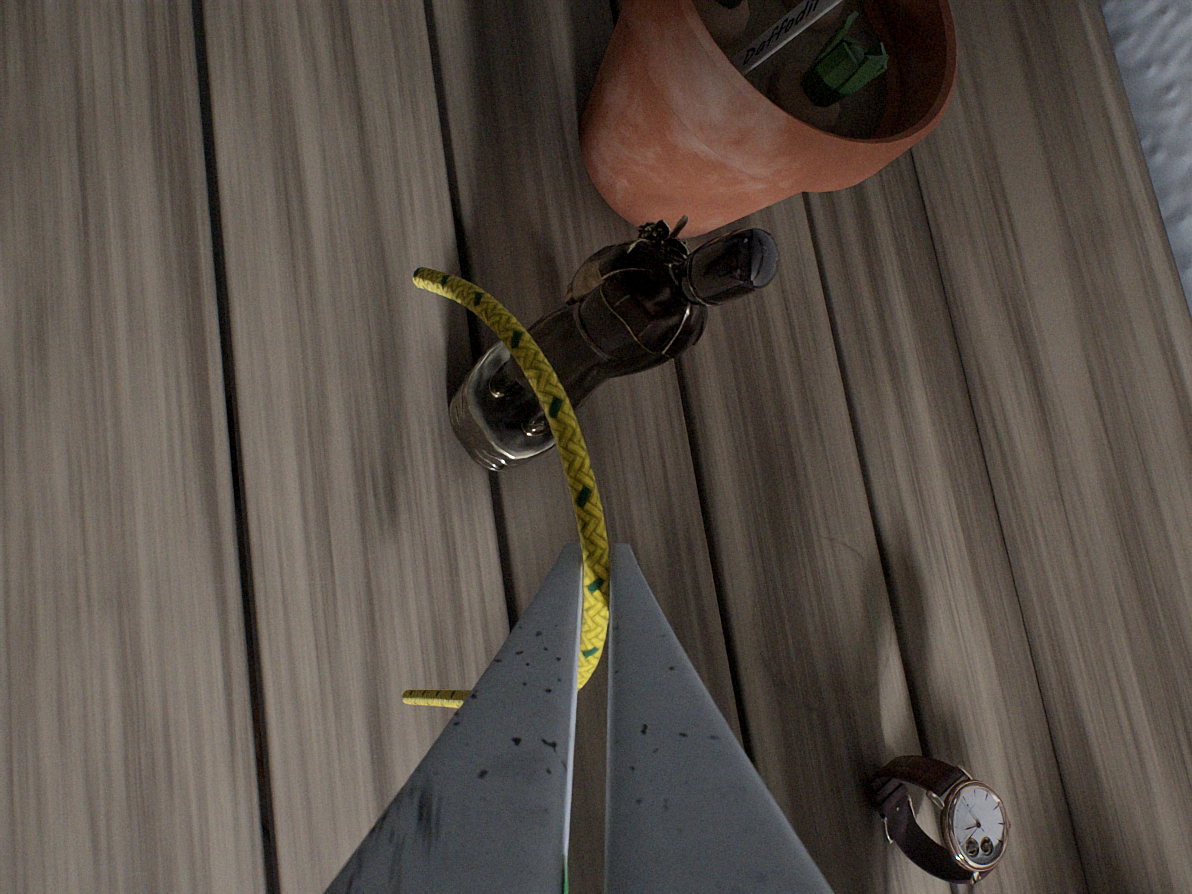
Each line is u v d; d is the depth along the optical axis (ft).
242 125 1.343
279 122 1.368
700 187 1.386
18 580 1.092
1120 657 1.588
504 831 0.393
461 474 1.359
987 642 1.716
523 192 1.518
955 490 1.773
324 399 1.299
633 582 0.580
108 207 1.235
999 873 1.602
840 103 1.363
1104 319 1.577
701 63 1.151
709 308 1.626
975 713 1.664
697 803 0.409
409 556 1.298
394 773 1.221
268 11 1.402
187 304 1.249
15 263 1.171
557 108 1.587
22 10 1.248
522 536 1.375
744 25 1.291
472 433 1.308
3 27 1.232
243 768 1.146
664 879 0.371
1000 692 1.701
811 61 1.362
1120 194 1.539
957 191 1.839
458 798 0.410
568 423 0.594
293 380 1.287
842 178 1.279
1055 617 1.698
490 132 1.518
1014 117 1.712
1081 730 1.664
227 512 1.208
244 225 1.309
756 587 1.531
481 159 1.498
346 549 1.263
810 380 1.686
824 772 1.502
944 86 1.312
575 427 0.596
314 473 1.269
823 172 1.247
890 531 1.680
